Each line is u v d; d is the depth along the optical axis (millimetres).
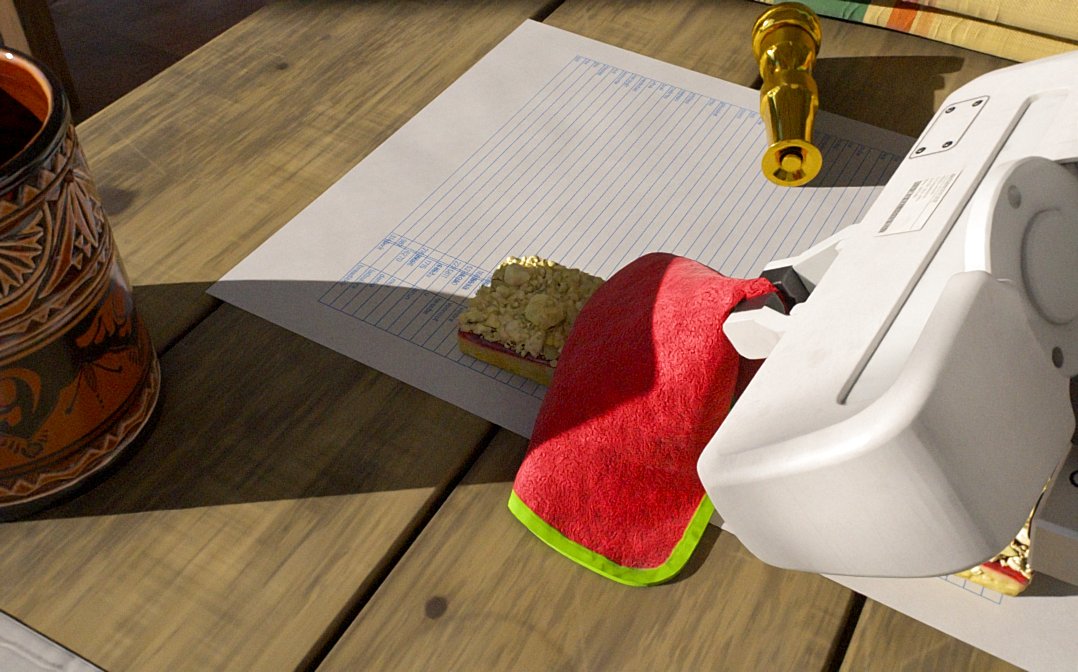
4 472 397
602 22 695
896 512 268
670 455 417
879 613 398
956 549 271
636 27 691
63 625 384
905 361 289
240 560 405
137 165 572
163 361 474
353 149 589
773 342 369
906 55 676
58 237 366
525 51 666
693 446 415
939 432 260
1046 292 302
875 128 618
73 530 412
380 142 595
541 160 588
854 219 559
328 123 606
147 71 2050
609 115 621
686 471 422
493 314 469
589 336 429
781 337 335
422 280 516
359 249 531
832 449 265
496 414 458
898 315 309
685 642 387
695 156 595
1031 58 656
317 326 492
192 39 2136
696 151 598
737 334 386
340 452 441
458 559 408
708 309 394
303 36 669
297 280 513
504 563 407
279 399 461
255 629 385
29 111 398
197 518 417
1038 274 301
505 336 467
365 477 433
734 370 401
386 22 685
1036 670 384
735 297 389
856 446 261
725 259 534
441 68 650
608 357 416
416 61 655
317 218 546
